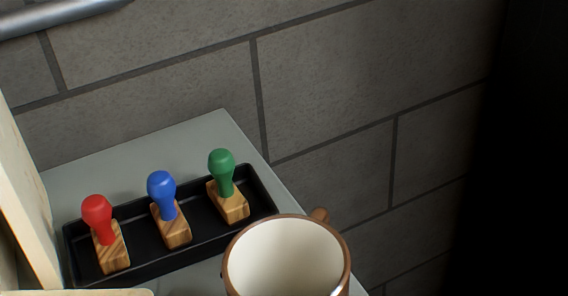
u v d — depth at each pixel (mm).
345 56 753
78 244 531
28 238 436
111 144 661
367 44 759
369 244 1023
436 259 1166
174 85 657
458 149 989
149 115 663
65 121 618
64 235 513
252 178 571
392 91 832
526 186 886
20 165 474
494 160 932
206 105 693
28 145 614
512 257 979
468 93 917
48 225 516
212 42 649
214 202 544
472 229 1055
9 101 578
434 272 1193
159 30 611
